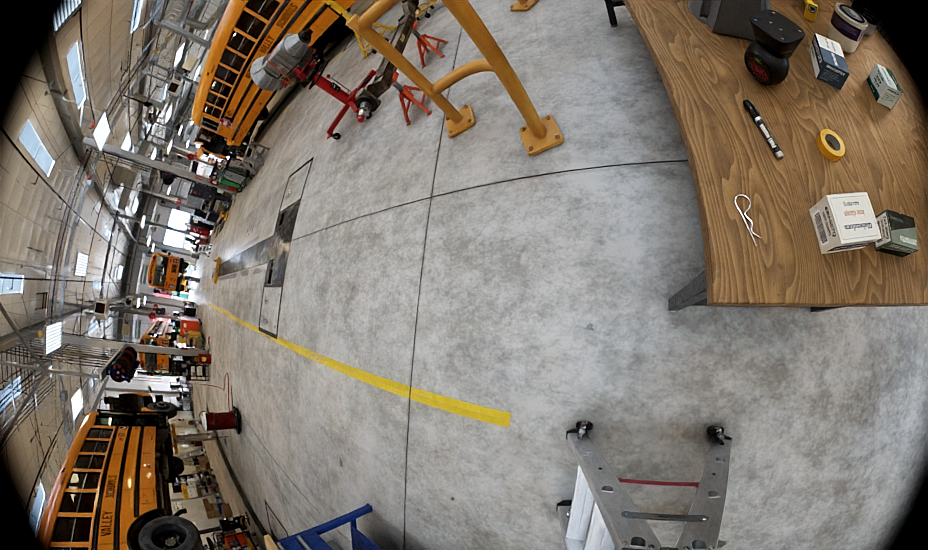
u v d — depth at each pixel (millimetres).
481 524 1241
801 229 233
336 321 2224
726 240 315
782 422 590
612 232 1161
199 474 7367
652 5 388
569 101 1361
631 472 927
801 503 403
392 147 2213
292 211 3362
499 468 1262
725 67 301
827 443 411
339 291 2263
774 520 462
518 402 1280
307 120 4113
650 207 1071
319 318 2404
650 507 833
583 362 1150
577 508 783
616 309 1107
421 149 1984
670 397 913
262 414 3165
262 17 2923
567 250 1271
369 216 2192
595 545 535
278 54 1679
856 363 391
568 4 1447
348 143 2752
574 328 1198
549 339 1254
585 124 1293
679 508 759
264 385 3163
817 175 206
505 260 1445
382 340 1862
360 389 1927
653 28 391
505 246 1458
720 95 315
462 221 1642
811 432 484
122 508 1187
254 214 4974
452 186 1735
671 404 904
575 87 1349
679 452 835
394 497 1604
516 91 1072
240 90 4803
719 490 422
